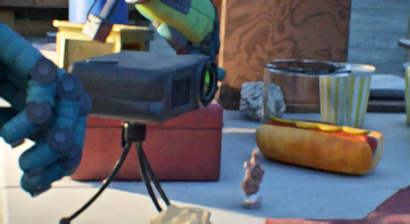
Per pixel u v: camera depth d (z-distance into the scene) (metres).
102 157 1.205
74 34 1.428
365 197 1.200
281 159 1.336
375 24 11.379
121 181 1.217
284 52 1.683
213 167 1.229
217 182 1.234
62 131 0.578
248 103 1.600
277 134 1.329
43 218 1.060
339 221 1.087
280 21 1.674
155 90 0.947
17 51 0.568
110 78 0.954
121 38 1.411
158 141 1.213
